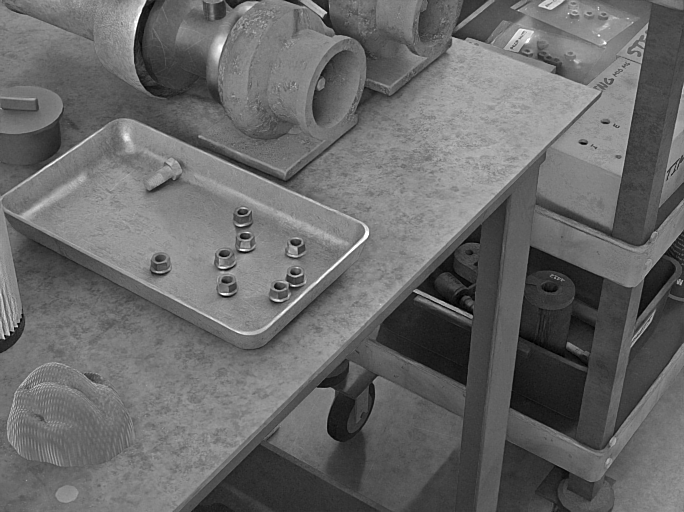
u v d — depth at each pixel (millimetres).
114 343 926
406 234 1017
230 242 994
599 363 1579
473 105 1145
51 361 913
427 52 1143
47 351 920
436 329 1821
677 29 1283
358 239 979
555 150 1517
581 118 1560
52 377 844
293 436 2013
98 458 843
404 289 977
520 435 1724
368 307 956
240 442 861
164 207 1024
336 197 1049
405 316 1845
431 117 1131
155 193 1036
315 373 909
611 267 1484
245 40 1022
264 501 1625
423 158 1088
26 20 1240
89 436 835
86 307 953
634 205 1425
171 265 971
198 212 1019
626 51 1687
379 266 989
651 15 1291
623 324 1525
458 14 1164
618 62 1650
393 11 1115
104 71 1178
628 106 1579
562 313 1723
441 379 1751
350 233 983
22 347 923
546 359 1720
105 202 1027
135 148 1074
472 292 1926
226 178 1033
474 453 1477
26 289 967
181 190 1039
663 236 1495
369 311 953
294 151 1073
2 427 868
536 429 1700
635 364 1849
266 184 1013
